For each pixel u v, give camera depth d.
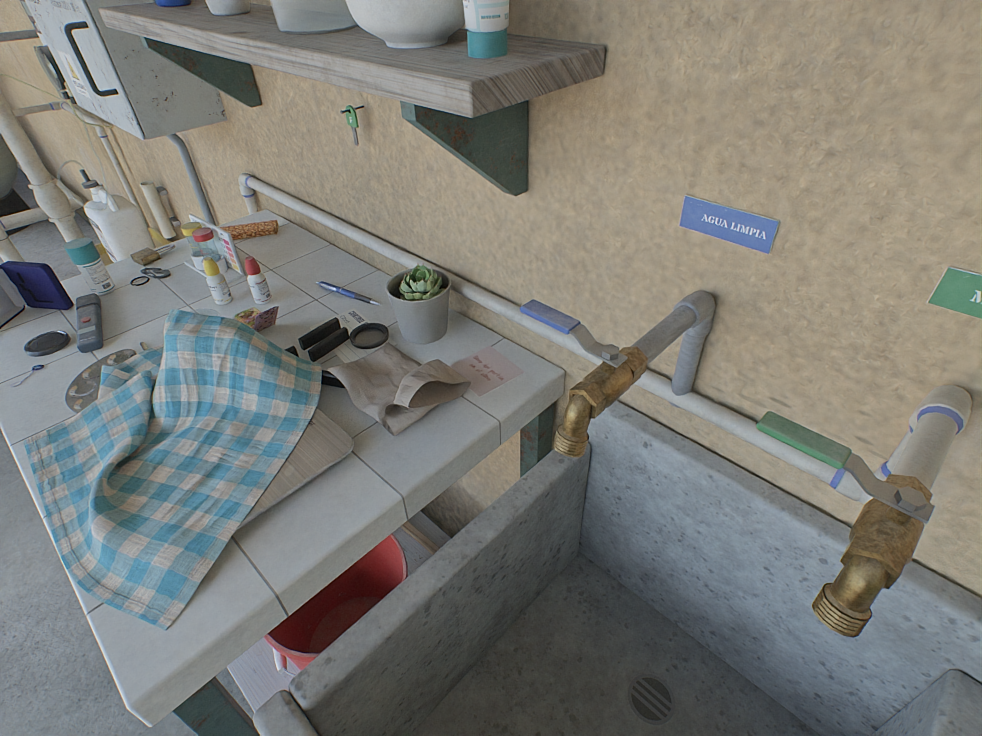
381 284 0.917
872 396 0.462
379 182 0.832
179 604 0.492
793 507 0.550
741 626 0.675
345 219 0.963
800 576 0.568
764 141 0.427
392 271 0.934
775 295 0.480
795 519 0.542
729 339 0.534
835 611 0.312
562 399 0.770
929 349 0.415
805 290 0.459
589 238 0.597
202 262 0.939
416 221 0.813
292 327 0.830
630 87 0.482
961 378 0.410
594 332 0.661
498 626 0.745
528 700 0.713
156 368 0.753
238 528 0.539
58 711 1.243
